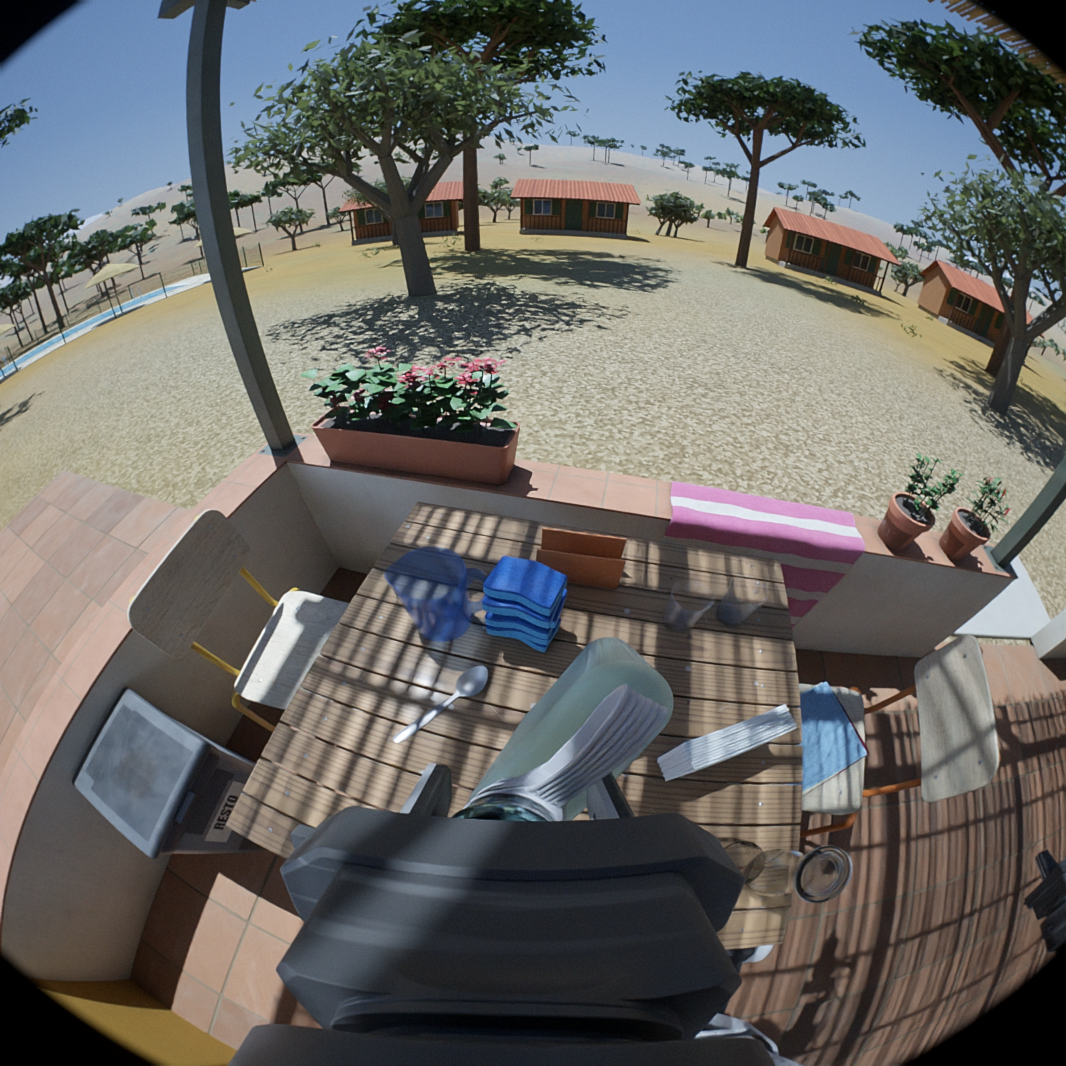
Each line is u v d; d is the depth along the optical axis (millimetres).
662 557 816
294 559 1381
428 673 620
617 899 58
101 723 590
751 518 1047
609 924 50
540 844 79
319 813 427
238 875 689
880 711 1120
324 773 477
